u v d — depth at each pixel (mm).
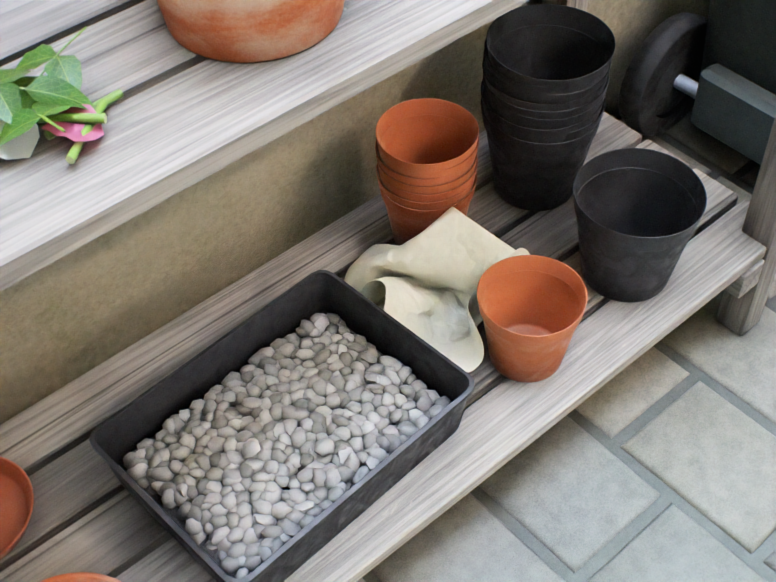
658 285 1191
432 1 653
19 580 998
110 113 589
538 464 1259
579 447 1273
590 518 1210
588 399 1320
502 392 1129
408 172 1139
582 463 1258
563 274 1123
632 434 1289
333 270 1251
